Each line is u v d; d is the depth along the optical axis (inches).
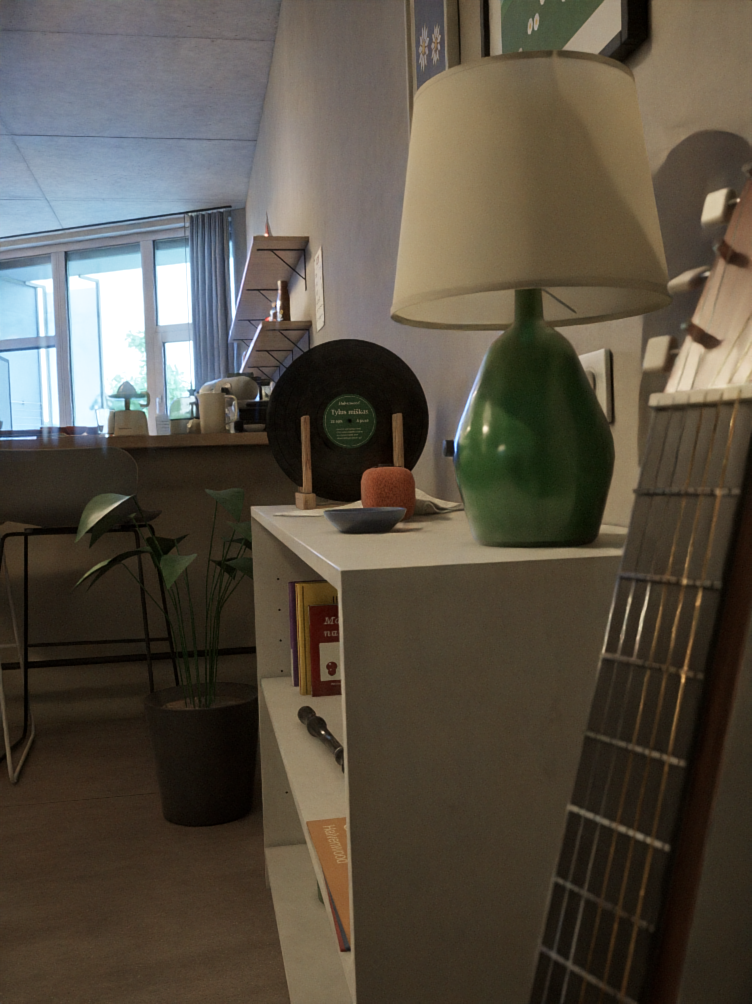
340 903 37.60
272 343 172.61
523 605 30.63
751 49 32.09
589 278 31.45
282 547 79.80
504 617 30.54
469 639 30.36
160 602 138.10
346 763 29.97
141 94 217.67
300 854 78.72
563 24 46.21
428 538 40.46
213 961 69.01
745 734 32.12
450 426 72.08
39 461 109.04
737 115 33.06
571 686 31.00
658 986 13.97
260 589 79.61
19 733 131.83
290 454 70.56
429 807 30.33
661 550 15.52
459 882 30.58
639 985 13.73
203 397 132.09
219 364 314.33
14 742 127.47
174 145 252.42
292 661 76.38
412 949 30.39
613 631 15.93
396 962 30.31
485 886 30.74
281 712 68.53
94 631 136.66
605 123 32.45
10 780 109.29
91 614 136.51
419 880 30.35
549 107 31.95
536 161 31.78
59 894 80.89
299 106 156.79
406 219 35.11
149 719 95.81
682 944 14.13
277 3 177.00
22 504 110.92
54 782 110.34
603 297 39.83
